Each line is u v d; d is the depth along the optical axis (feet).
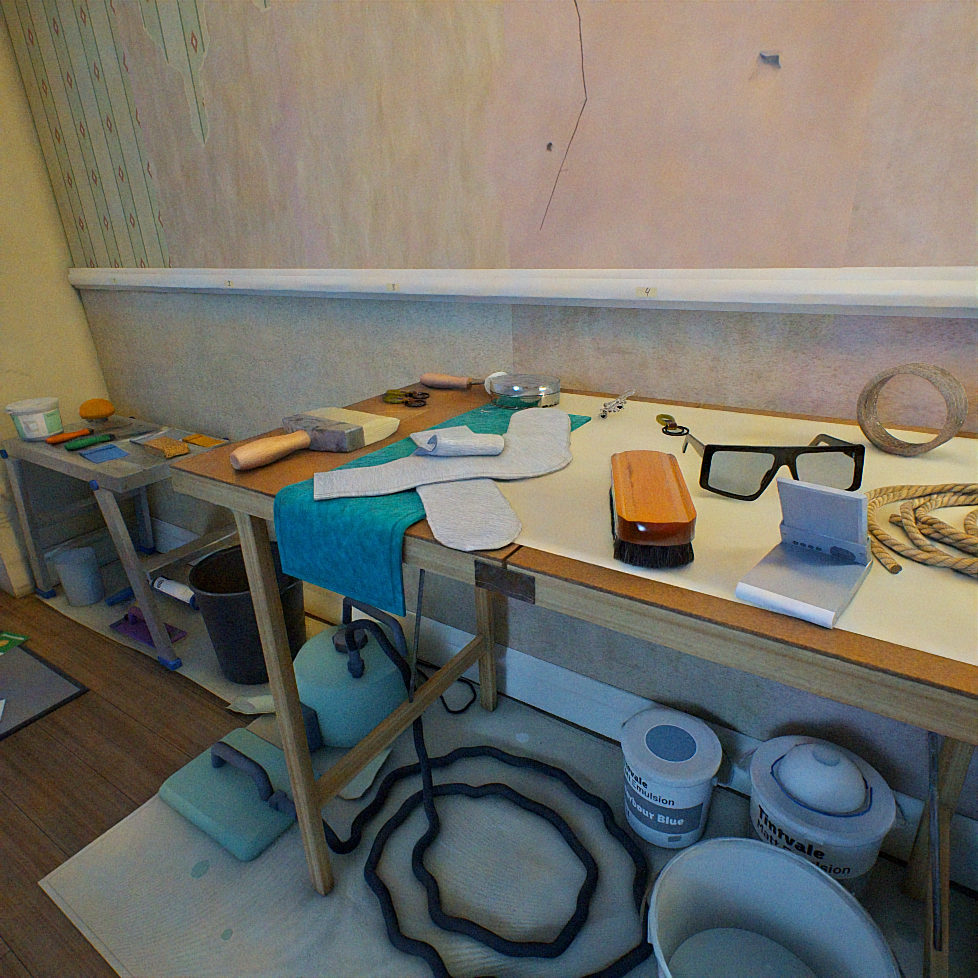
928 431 2.639
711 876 2.840
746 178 2.867
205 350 5.585
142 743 4.536
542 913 3.298
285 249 4.623
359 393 4.703
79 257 6.209
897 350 2.772
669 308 3.220
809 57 2.603
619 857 3.567
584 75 3.098
